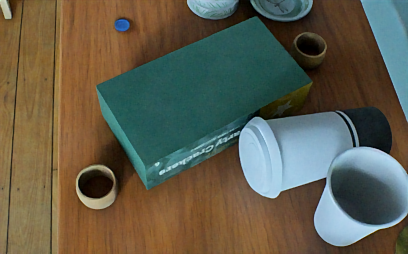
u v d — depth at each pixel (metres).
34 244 1.435
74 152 0.616
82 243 0.561
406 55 0.198
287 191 0.609
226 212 0.591
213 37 0.636
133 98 0.583
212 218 0.586
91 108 0.649
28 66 1.744
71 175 0.601
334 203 0.485
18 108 1.657
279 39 0.729
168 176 0.598
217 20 0.739
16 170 1.546
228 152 0.631
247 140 0.567
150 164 0.543
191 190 0.602
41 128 1.625
